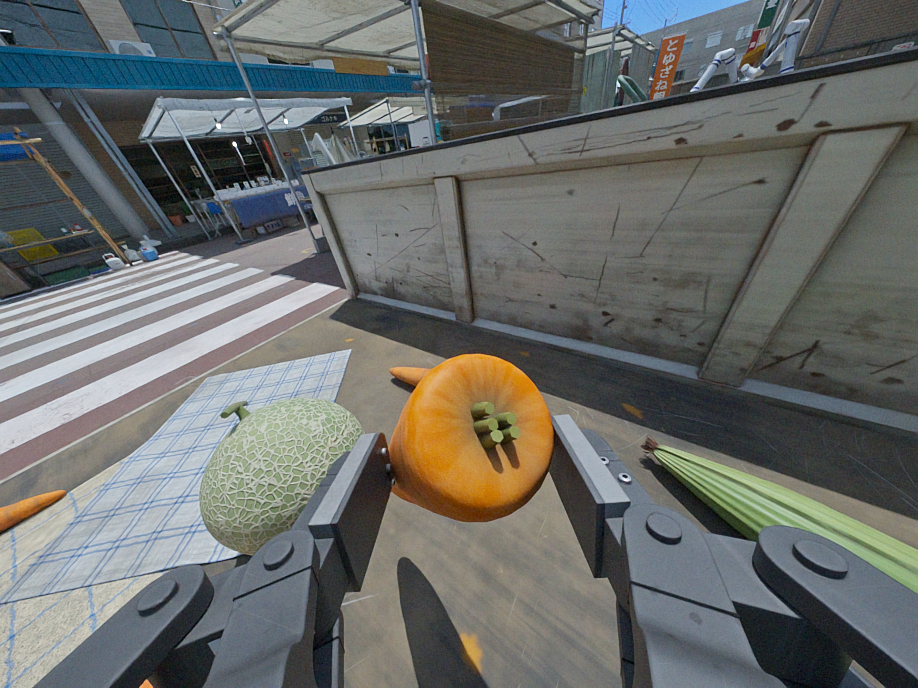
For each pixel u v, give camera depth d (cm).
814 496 24.0
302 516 6.8
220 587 5.4
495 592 22.0
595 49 570.9
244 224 568.7
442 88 218.1
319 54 372.0
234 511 19.5
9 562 29.6
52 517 33.3
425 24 197.5
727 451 28.2
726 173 25.3
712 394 33.9
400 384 44.0
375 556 25.3
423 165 41.3
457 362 7.9
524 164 33.3
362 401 42.1
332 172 53.5
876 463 25.3
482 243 44.2
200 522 30.0
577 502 6.9
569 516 7.7
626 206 30.9
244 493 19.6
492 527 25.8
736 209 26.1
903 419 26.9
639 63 573.6
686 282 31.5
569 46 347.6
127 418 47.4
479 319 53.6
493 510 6.7
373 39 360.1
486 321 52.7
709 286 30.4
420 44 188.4
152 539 29.0
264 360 56.1
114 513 32.3
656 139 25.8
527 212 37.5
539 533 24.8
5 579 28.2
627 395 35.6
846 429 28.2
